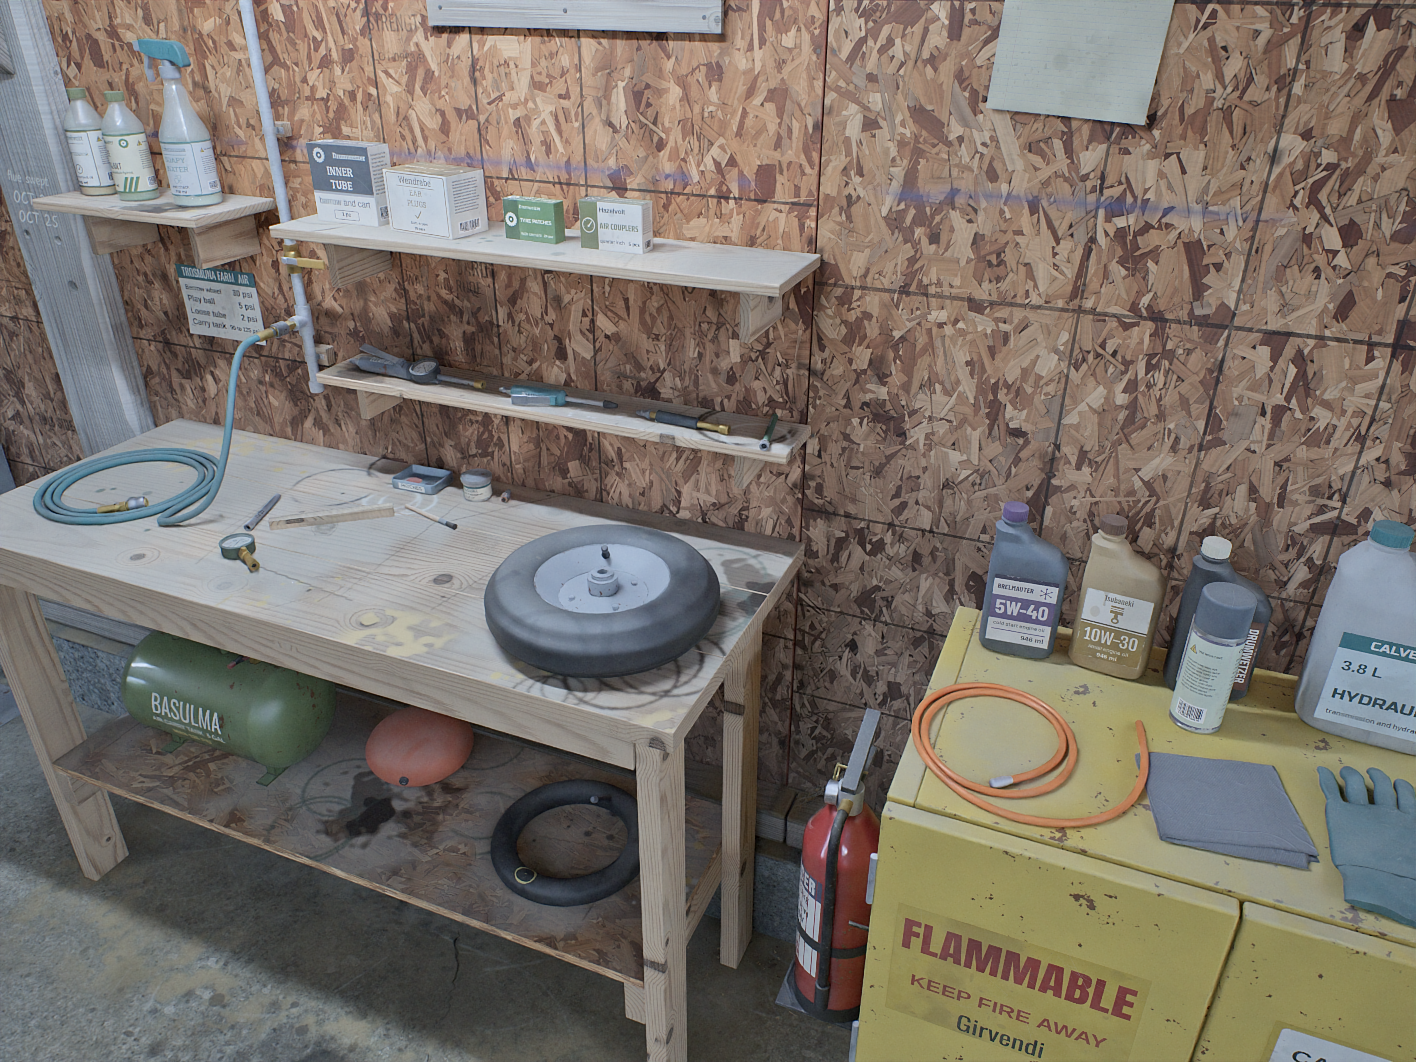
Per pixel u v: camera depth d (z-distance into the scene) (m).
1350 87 1.273
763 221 1.636
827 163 1.558
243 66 1.885
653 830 1.520
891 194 1.541
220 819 2.010
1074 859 1.179
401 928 2.206
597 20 1.585
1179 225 1.412
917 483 1.732
